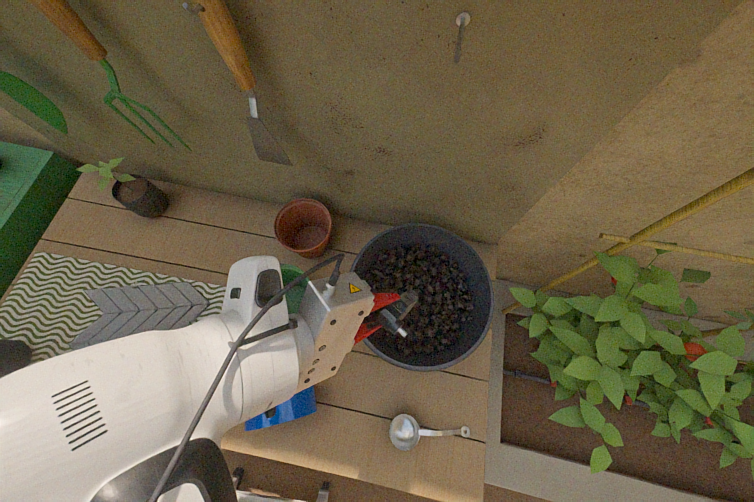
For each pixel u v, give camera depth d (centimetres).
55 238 82.8
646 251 78.5
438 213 73.3
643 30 32.4
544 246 86.4
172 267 80.4
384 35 37.4
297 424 68.8
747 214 59.9
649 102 43.1
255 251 82.1
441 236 72.1
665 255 78.6
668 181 55.7
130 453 20.0
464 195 64.3
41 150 87.9
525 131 46.2
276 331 26.2
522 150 49.7
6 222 81.1
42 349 73.8
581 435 105.1
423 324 70.3
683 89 40.9
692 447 104.7
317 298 29.1
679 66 38.5
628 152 51.3
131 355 21.5
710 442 105.2
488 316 64.3
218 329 25.2
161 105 58.0
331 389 71.1
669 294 62.9
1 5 46.1
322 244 72.0
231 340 24.8
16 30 49.6
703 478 101.8
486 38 35.5
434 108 45.5
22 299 77.5
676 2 30.0
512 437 104.5
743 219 61.4
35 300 77.4
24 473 17.4
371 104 47.1
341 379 71.8
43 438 17.9
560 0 31.2
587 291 111.2
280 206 86.6
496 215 69.1
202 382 22.8
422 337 68.3
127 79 53.8
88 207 85.8
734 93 40.4
